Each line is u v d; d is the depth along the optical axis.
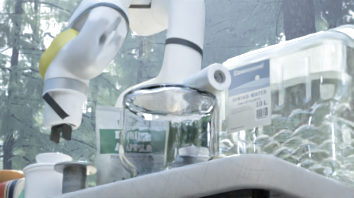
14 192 1.949
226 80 1.591
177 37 1.857
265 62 1.628
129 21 1.864
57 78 1.785
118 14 1.830
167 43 1.857
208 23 41.084
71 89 1.780
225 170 1.362
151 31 1.989
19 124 16.050
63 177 1.643
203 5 1.924
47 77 1.800
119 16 1.831
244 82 1.645
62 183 1.644
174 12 1.881
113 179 1.662
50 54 1.815
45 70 1.815
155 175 1.443
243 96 1.638
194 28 1.882
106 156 1.677
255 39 29.999
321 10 21.885
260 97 1.615
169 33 1.866
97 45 1.777
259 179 1.342
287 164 1.379
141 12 1.966
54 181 1.705
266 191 1.395
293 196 1.383
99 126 1.698
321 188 1.430
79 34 1.788
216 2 33.058
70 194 1.548
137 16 1.975
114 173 1.665
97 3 1.836
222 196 1.435
